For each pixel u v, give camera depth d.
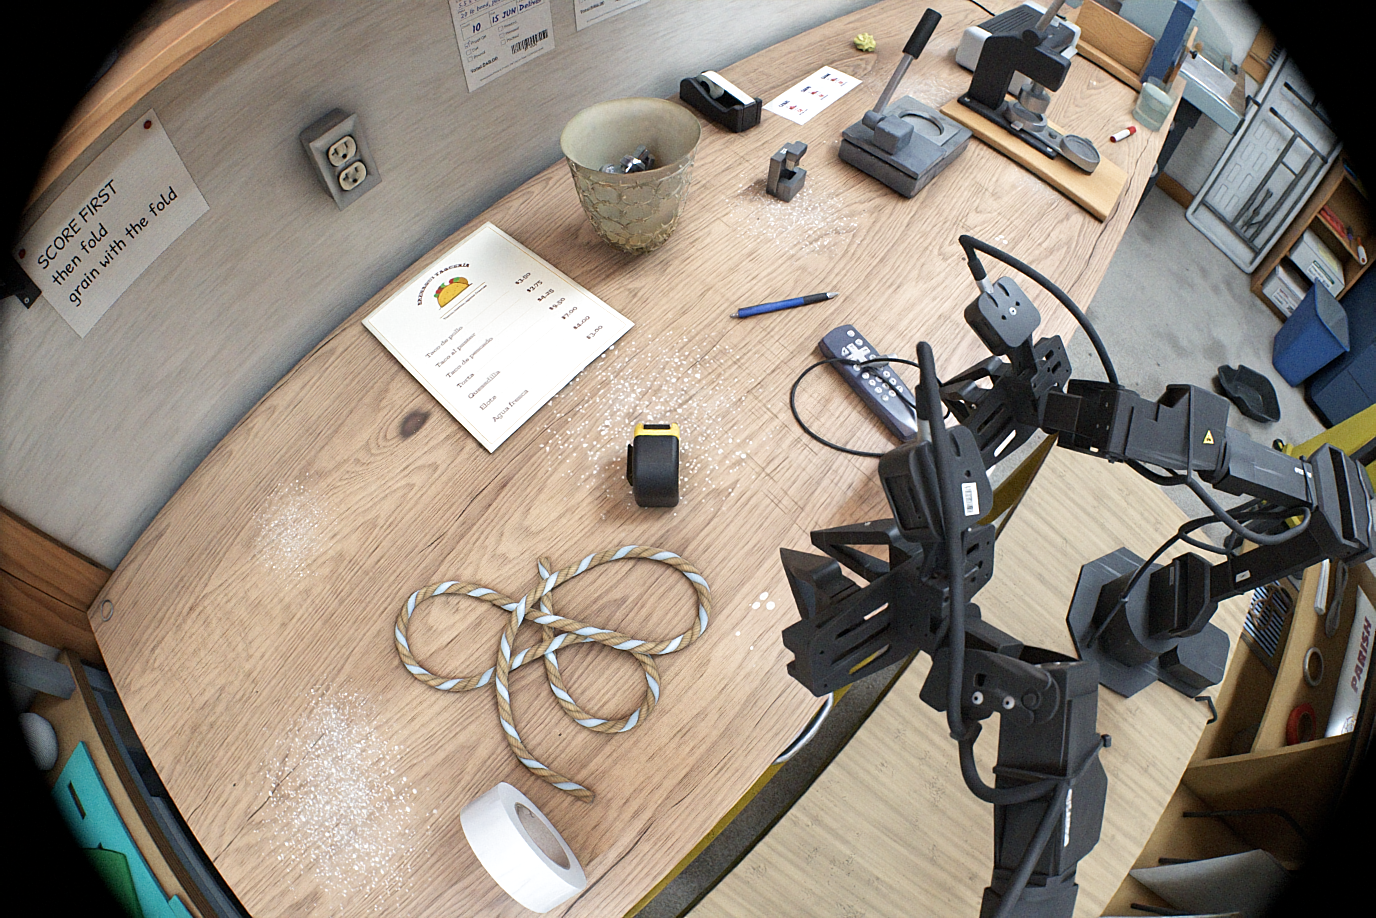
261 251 0.582
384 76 0.558
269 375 0.705
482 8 0.584
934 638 0.317
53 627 0.505
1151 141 1.025
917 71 1.026
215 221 0.503
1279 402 1.850
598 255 0.784
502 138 0.774
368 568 0.611
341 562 0.612
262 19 0.385
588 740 0.553
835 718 1.406
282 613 0.584
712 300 0.757
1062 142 0.880
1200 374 1.870
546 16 0.663
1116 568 0.779
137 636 0.554
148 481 0.602
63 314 0.382
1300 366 1.783
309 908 0.452
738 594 0.614
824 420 0.694
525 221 0.811
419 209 0.747
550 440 0.676
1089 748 0.251
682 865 1.142
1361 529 0.335
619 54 0.814
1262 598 1.372
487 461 0.664
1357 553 0.344
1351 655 0.970
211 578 0.594
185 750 0.506
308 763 0.521
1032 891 0.228
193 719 0.523
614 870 0.502
